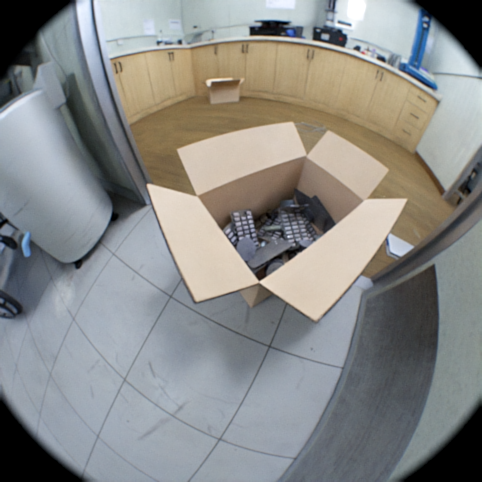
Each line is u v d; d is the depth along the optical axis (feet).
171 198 0.852
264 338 1.210
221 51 4.361
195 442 0.643
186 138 3.178
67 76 0.537
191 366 1.061
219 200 1.254
